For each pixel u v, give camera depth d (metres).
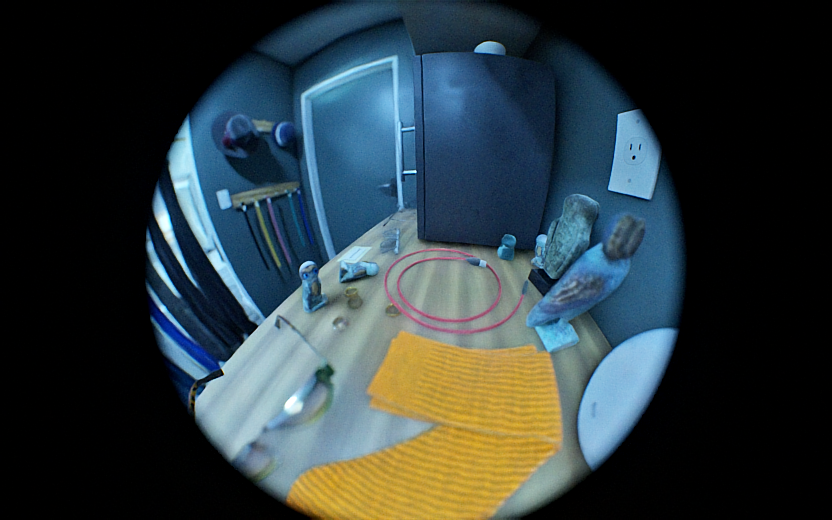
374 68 0.600
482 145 0.232
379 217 1.295
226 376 0.075
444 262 0.296
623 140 0.058
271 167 0.802
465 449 0.059
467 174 0.269
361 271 0.241
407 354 0.133
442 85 0.181
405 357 0.130
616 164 0.082
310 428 0.068
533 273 0.221
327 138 0.977
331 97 0.768
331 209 1.343
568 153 0.176
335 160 1.080
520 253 0.324
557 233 0.172
